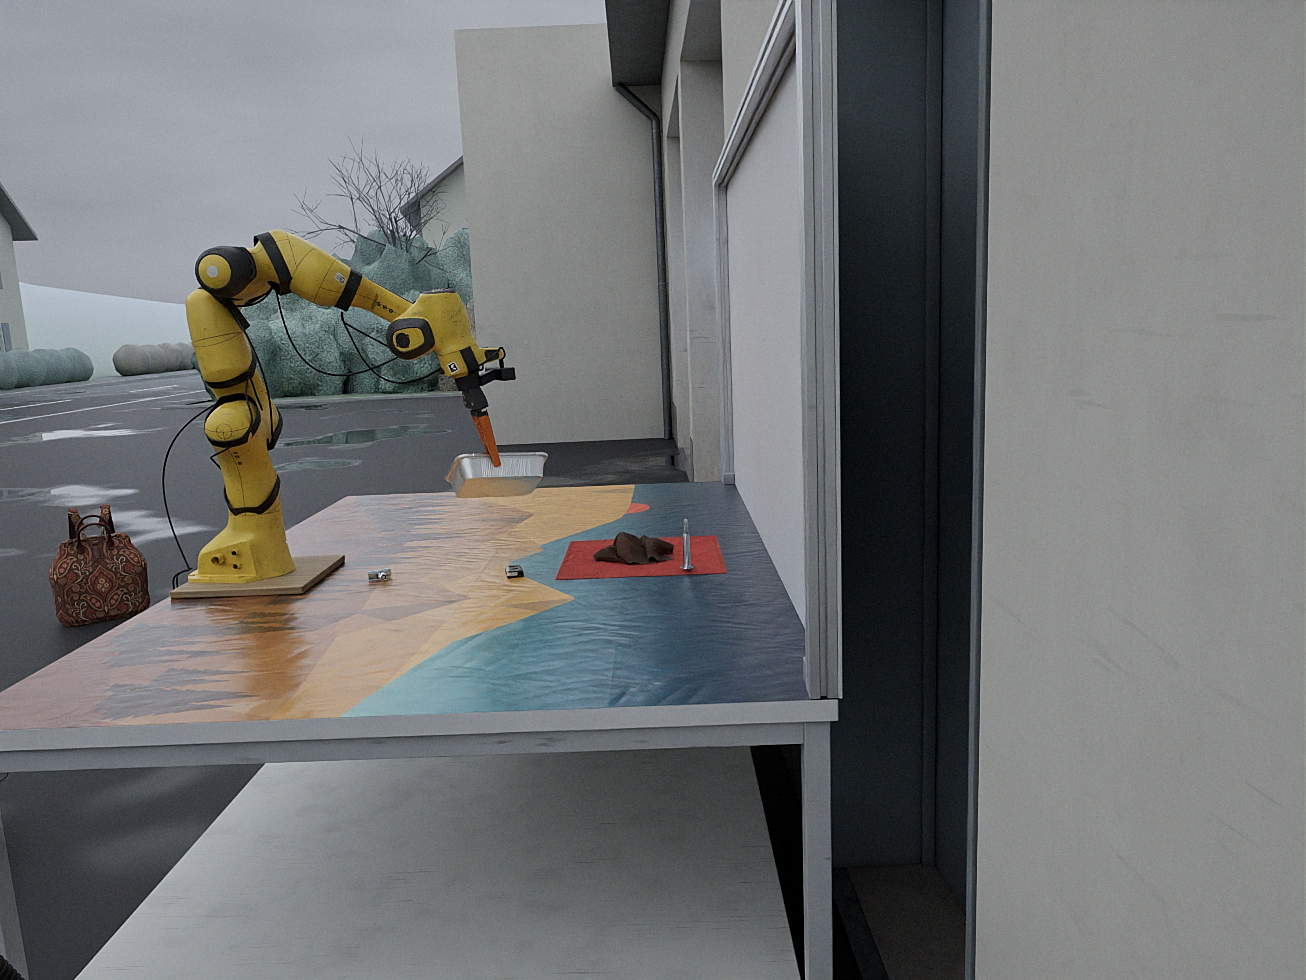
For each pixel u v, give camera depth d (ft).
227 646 5.639
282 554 7.076
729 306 10.166
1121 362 2.530
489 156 33.309
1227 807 2.149
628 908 5.731
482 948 5.420
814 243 4.126
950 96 6.236
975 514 3.653
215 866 6.386
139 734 4.547
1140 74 2.374
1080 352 2.760
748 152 7.559
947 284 6.462
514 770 7.579
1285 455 1.903
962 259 6.148
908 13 6.334
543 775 7.474
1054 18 2.830
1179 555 2.296
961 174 6.096
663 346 33.983
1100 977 2.811
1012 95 3.161
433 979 5.179
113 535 14.992
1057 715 3.027
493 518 9.084
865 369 6.733
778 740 4.553
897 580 7.000
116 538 15.013
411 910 5.805
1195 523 2.224
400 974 5.231
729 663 5.002
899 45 6.367
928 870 7.310
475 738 4.567
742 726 4.543
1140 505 2.466
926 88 6.408
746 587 6.393
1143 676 2.489
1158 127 2.304
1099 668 2.731
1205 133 2.118
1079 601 2.838
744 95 6.376
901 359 6.724
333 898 5.964
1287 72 1.848
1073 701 2.908
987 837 3.719
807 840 4.640
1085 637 2.809
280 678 5.071
